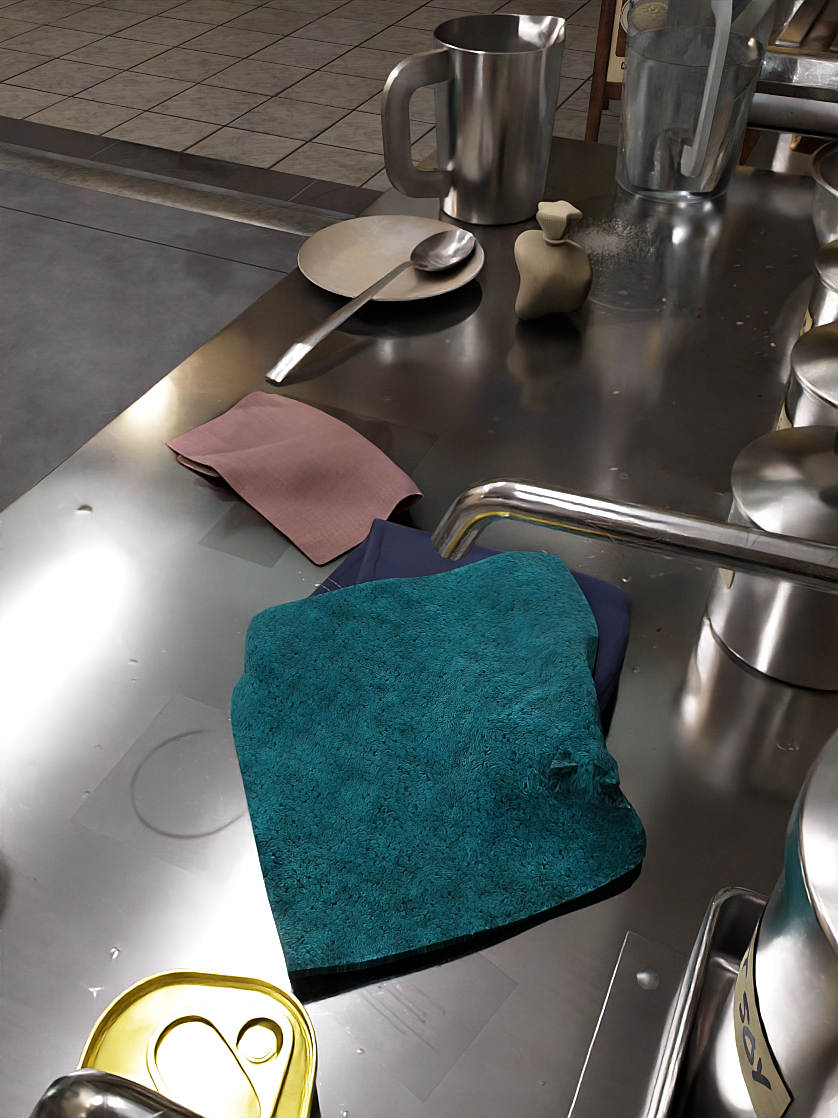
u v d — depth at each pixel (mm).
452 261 737
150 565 506
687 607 485
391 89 711
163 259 2637
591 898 374
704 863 385
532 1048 335
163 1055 255
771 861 385
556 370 640
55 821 398
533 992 348
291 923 359
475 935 357
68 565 506
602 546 517
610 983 351
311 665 442
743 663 459
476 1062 332
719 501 544
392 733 415
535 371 640
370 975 353
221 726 432
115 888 377
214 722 434
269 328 678
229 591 493
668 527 180
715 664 458
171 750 423
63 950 360
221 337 670
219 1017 260
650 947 358
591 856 375
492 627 450
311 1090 246
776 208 817
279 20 4212
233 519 533
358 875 375
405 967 355
